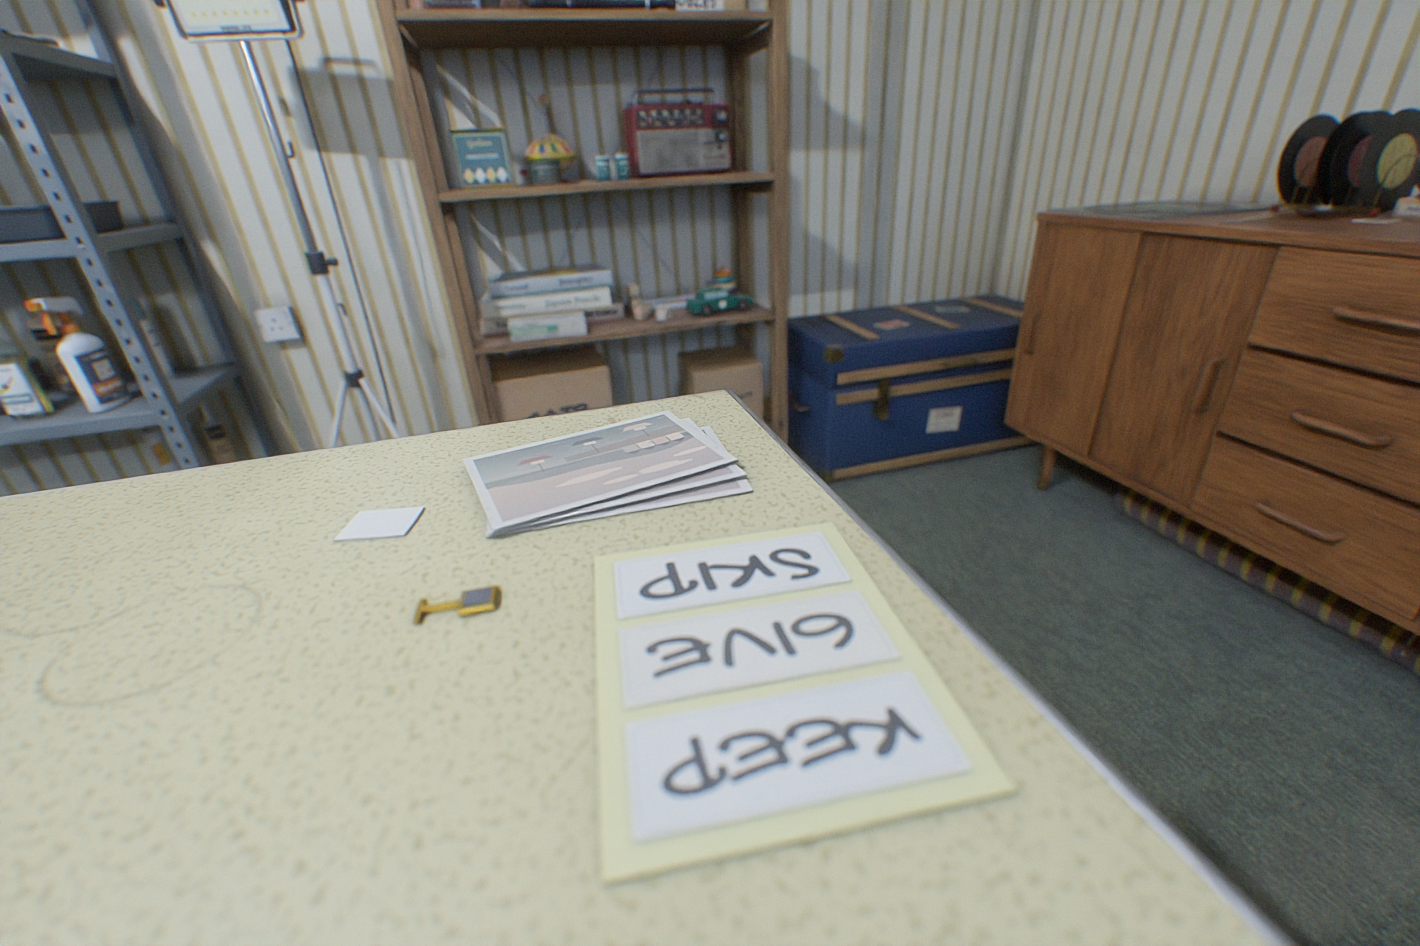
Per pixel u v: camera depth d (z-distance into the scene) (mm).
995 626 1295
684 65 1769
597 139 1784
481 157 1468
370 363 1861
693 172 1657
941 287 2314
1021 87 2080
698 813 155
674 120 1587
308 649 220
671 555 257
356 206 1686
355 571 263
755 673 196
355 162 1644
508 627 226
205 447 1828
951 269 2295
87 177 1505
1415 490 953
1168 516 1499
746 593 232
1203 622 1274
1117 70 1754
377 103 1605
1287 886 824
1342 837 877
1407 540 972
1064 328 1539
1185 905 133
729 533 275
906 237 2189
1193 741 1027
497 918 138
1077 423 1552
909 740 171
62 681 212
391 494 325
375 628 229
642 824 153
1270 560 1301
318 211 1666
